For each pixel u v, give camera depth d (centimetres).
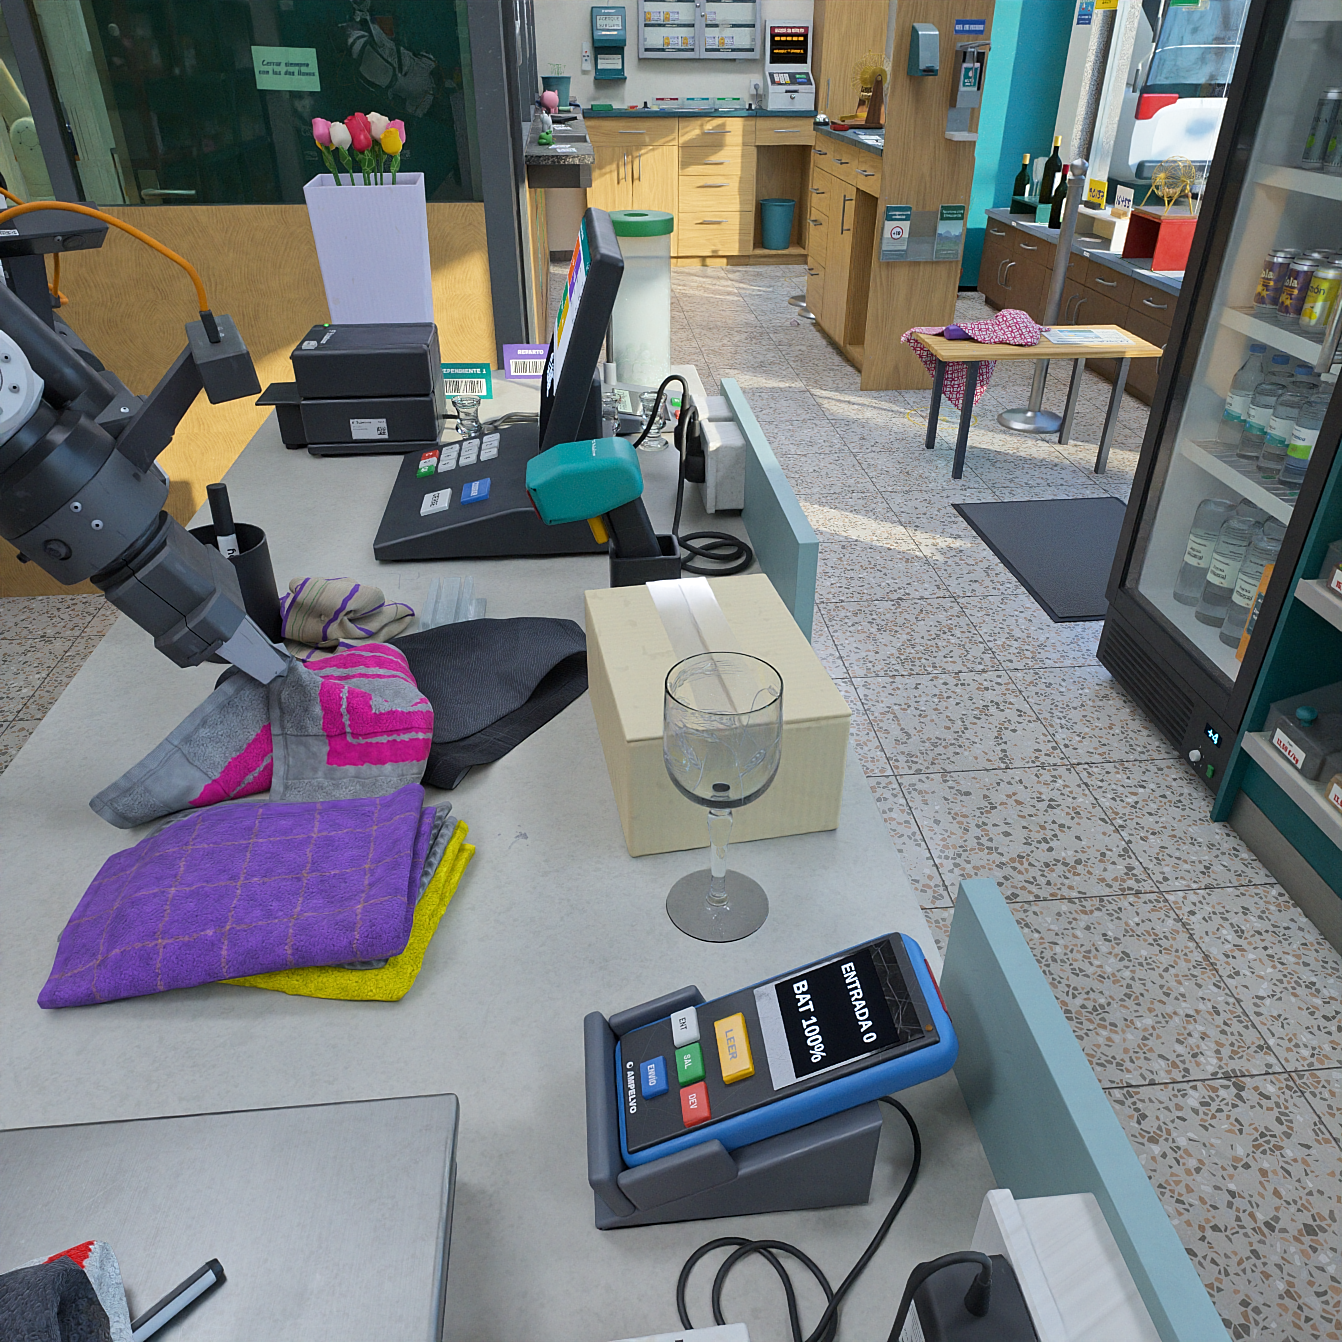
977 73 397.1
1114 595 248.1
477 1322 44.9
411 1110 47.2
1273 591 190.8
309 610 88.7
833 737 68.1
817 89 662.7
